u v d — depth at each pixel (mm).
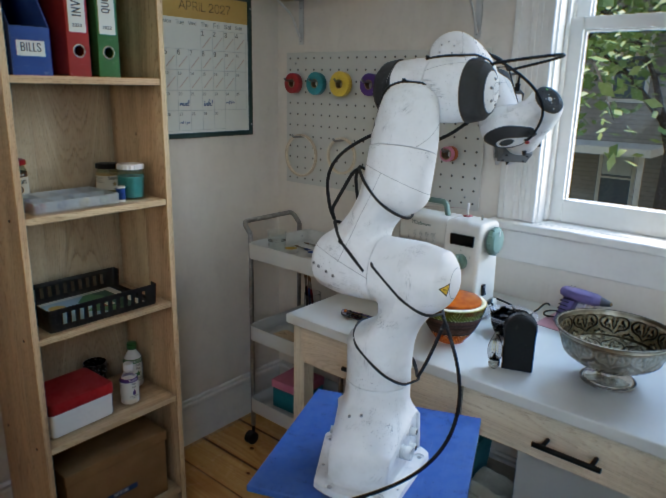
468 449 1073
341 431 977
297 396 1800
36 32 1433
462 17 1873
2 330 1657
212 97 2188
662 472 1137
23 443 1714
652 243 1617
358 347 976
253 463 2287
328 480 966
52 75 1479
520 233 1862
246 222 2216
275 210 2552
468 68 968
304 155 2381
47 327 1598
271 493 953
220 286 2394
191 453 2341
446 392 1426
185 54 2068
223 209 2334
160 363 1962
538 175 1790
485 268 1643
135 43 1726
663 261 1614
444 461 1037
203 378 2414
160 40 1658
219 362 2465
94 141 1851
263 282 2576
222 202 2323
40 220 1501
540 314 1755
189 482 2171
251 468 2257
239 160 2350
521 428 1314
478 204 1933
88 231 1890
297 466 1015
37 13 1469
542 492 1673
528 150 1453
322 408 1199
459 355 1475
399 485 958
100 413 1783
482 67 967
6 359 1678
